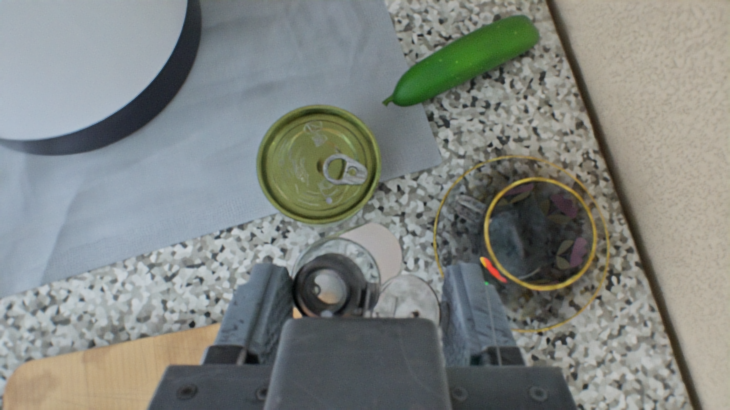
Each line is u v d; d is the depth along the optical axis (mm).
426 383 86
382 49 383
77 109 299
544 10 395
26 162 355
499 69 383
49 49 243
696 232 311
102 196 352
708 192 293
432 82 350
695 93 285
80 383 312
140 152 360
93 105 305
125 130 350
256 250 349
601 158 371
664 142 321
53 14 229
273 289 155
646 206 355
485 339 134
